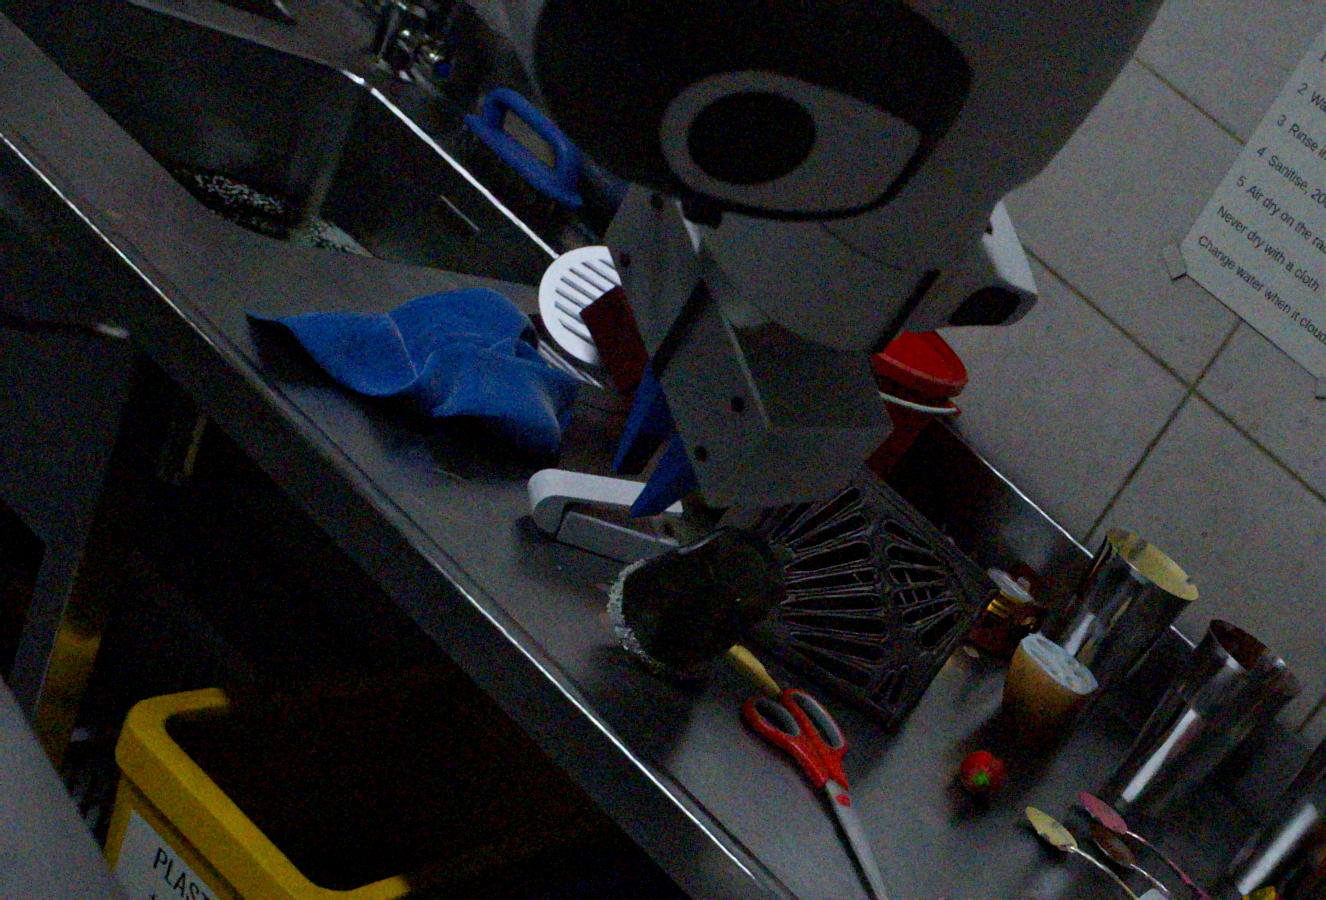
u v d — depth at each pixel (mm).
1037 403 1324
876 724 1012
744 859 783
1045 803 1083
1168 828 1193
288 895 1056
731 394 466
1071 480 1329
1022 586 1272
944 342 1279
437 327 973
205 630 1410
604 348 1123
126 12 1196
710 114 314
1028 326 1309
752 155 330
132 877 1148
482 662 821
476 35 1470
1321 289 1190
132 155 980
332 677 1264
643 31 293
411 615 836
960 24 335
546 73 307
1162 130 1214
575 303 1154
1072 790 1132
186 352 863
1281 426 1234
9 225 945
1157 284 1249
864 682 1035
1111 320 1275
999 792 1010
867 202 364
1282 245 1194
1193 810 1259
